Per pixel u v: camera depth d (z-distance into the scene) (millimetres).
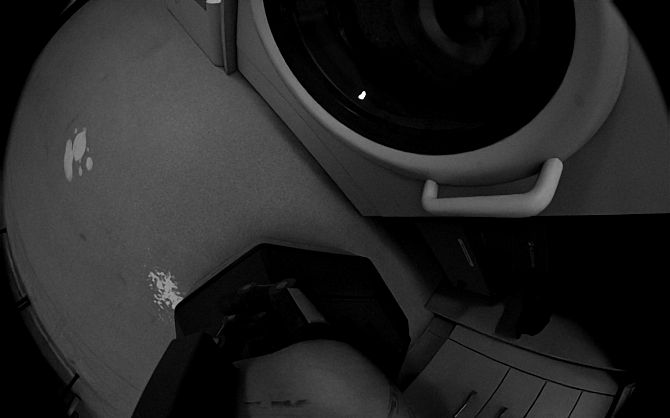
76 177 214
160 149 371
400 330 354
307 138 479
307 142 496
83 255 227
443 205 177
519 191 174
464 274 545
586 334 156
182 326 220
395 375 350
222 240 447
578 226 372
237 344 99
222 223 449
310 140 476
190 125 407
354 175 448
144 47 287
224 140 450
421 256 714
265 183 497
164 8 276
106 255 280
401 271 672
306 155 544
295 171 530
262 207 493
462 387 381
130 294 310
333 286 306
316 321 67
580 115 52
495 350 407
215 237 440
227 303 109
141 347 295
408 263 686
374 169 375
